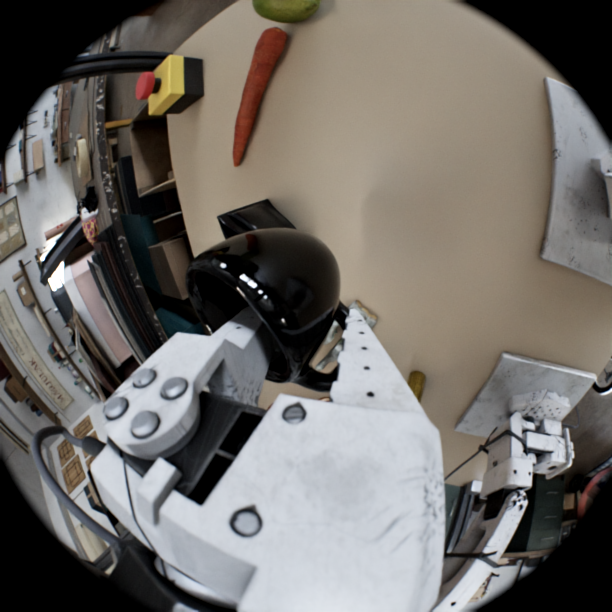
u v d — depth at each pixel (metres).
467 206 0.135
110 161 1.633
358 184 0.173
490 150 0.101
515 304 0.146
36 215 1.177
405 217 0.168
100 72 0.080
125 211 0.820
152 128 0.463
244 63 0.137
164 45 0.635
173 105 0.175
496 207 0.121
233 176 0.232
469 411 0.217
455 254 0.160
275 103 0.159
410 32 0.066
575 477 0.601
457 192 0.134
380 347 0.066
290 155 0.187
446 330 0.198
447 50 0.065
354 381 0.052
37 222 1.226
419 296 0.198
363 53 0.097
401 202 0.163
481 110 0.086
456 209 0.141
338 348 0.254
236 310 0.112
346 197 0.185
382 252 0.196
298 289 0.069
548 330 0.131
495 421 0.201
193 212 0.304
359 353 0.064
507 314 0.154
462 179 0.126
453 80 0.082
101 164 0.234
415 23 0.057
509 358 0.161
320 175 0.185
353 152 0.159
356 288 0.231
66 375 1.931
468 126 0.100
